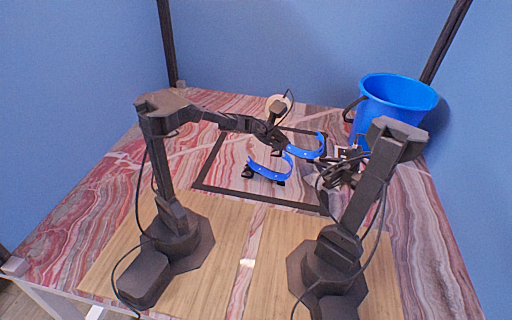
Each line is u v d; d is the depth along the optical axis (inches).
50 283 28.19
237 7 48.36
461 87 38.29
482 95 33.59
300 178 40.72
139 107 20.86
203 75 58.23
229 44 52.80
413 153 19.71
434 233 34.35
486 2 36.13
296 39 49.46
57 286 27.99
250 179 40.20
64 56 32.66
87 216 34.42
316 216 35.66
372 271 29.96
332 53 49.57
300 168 42.33
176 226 27.47
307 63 51.70
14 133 28.43
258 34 50.42
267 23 48.89
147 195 36.79
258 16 48.50
